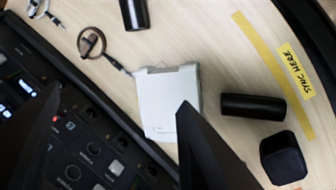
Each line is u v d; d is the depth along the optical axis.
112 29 0.195
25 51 0.201
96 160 0.236
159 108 0.236
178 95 0.216
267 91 0.199
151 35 0.192
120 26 0.191
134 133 0.283
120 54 0.218
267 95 0.202
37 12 0.185
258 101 0.193
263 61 0.176
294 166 0.210
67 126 0.221
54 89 0.061
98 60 0.231
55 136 0.206
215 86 0.216
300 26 0.460
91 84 0.253
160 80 0.209
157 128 0.259
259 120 0.228
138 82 0.227
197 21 0.168
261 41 0.162
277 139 0.221
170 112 0.236
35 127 0.051
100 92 0.260
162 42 0.195
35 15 0.188
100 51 0.221
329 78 0.582
